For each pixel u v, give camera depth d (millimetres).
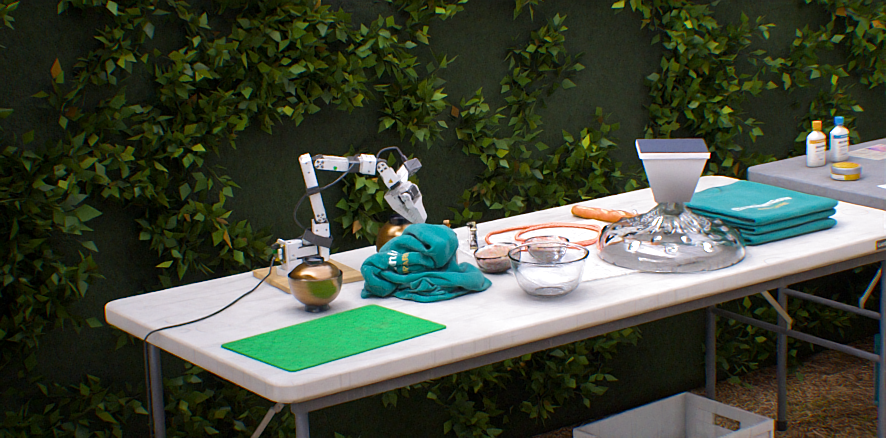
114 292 4310
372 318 3775
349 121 4610
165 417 4447
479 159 4869
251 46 4365
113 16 4188
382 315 3793
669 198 4113
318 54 4523
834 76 5331
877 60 5530
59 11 4102
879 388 4505
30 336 4100
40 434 4122
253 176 4475
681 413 4867
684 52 5133
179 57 4166
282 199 4534
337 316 3798
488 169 4856
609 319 3838
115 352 4338
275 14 4374
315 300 3815
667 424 4840
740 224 4265
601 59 5055
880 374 4493
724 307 5501
